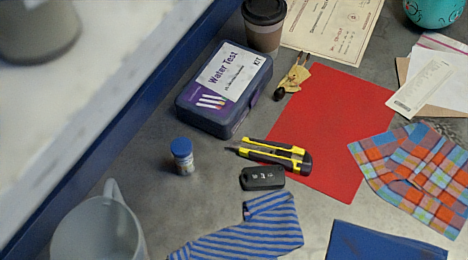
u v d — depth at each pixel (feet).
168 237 2.863
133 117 3.156
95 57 1.518
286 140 3.197
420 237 2.811
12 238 2.628
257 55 3.373
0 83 1.473
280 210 2.888
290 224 2.826
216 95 3.193
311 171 3.064
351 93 3.390
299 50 3.632
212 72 3.302
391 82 3.440
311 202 2.955
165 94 3.413
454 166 3.032
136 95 3.138
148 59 1.524
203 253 2.774
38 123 1.387
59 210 2.836
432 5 3.440
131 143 3.233
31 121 1.391
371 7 3.856
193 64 3.595
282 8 3.251
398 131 3.206
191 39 3.433
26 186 1.251
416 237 2.812
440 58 3.511
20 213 1.272
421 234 2.820
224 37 3.735
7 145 1.349
